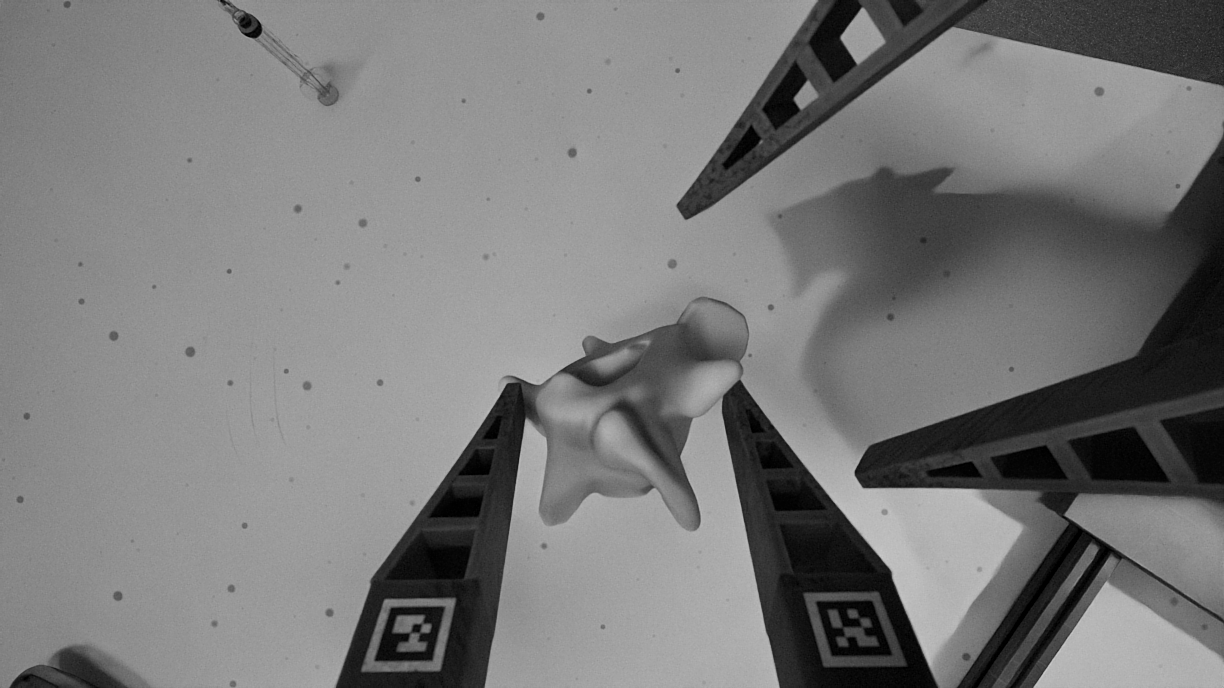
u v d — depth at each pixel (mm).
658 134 362
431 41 369
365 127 370
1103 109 351
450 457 365
